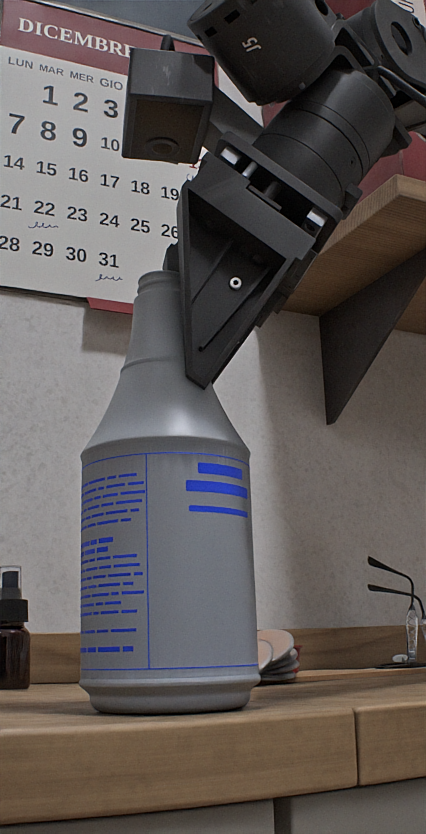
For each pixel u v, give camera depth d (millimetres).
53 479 909
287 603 991
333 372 1076
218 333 420
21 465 897
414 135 867
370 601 1042
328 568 1028
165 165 1072
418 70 529
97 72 1065
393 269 980
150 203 1047
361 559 1052
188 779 323
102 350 973
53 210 986
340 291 1042
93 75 1061
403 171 846
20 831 309
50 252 970
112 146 1045
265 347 1072
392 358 1159
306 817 361
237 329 422
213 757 330
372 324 1009
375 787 379
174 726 327
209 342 418
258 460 1025
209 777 327
